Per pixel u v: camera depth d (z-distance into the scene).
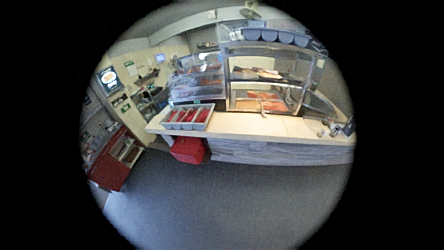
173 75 0.848
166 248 0.628
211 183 1.248
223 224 0.858
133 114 1.445
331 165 0.975
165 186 1.263
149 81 2.004
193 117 0.797
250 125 0.753
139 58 1.500
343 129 0.491
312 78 1.519
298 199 0.858
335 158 0.835
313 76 1.473
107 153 0.950
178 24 1.269
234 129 0.746
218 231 0.804
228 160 1.403
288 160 1.100
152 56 1.845
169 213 0.977
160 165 1.544
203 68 0.821
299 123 0.690
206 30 2.792
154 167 1.524
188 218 0.934
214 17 1.110
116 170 1.084
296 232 0.584
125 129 1.293
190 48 3.431
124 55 1.111
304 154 0.931
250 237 0.702
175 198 1.129
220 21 1.198
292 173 1.124
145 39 1.414
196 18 1.169
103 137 1.032
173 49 2.540
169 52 2.408
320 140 0.544
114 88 0.924
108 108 1.051
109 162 0.972
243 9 0.770
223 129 0.763
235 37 1.294
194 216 0.951
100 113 0.972
